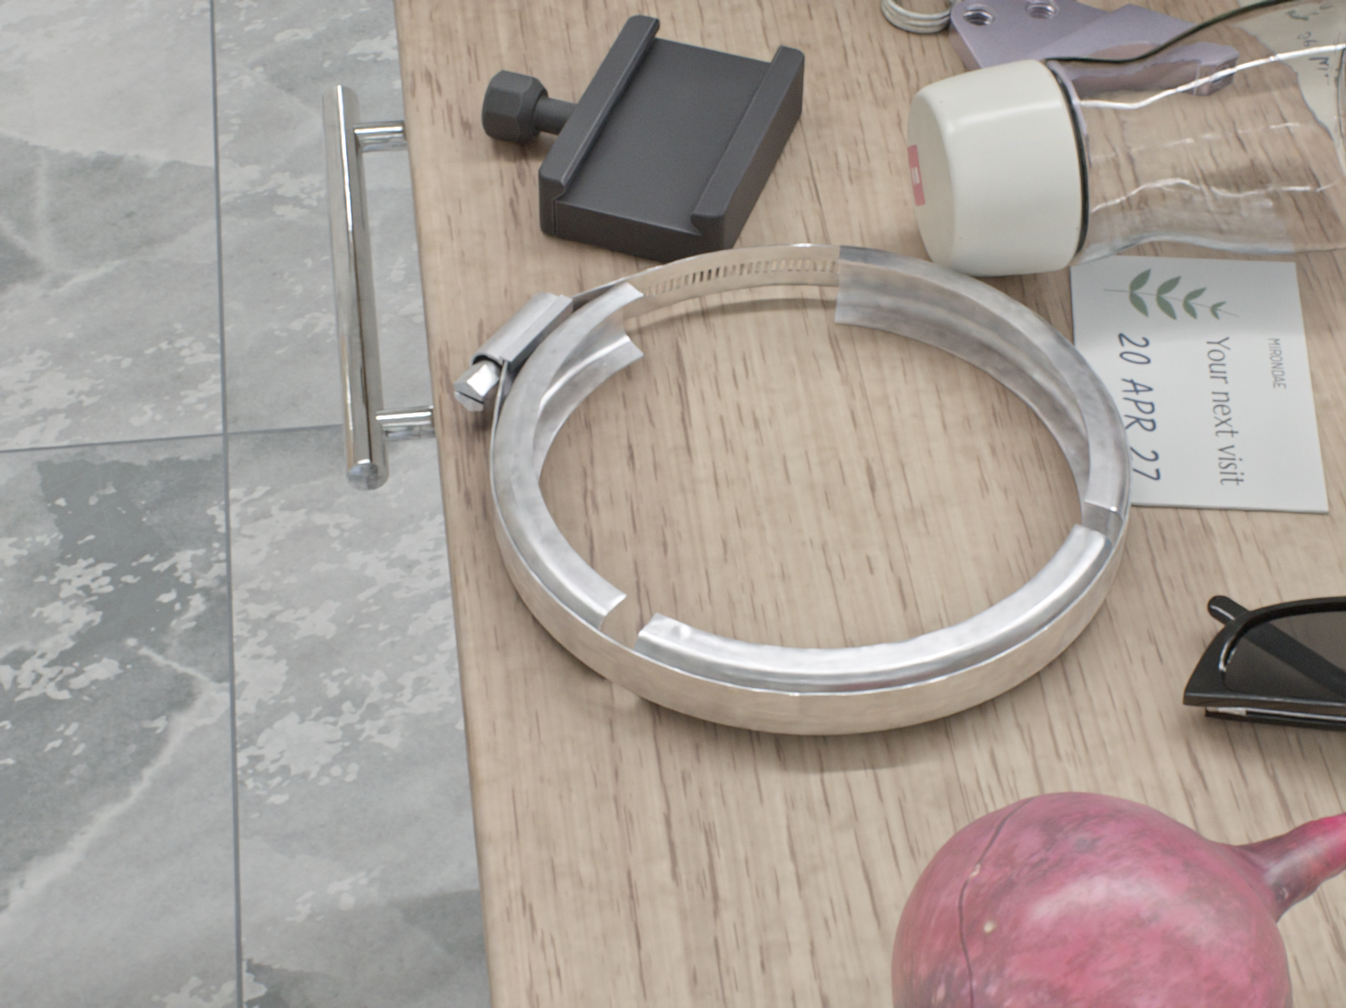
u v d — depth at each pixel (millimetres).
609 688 646
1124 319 727
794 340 723
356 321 873
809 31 807
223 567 1675
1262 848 564
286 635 1641
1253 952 525
